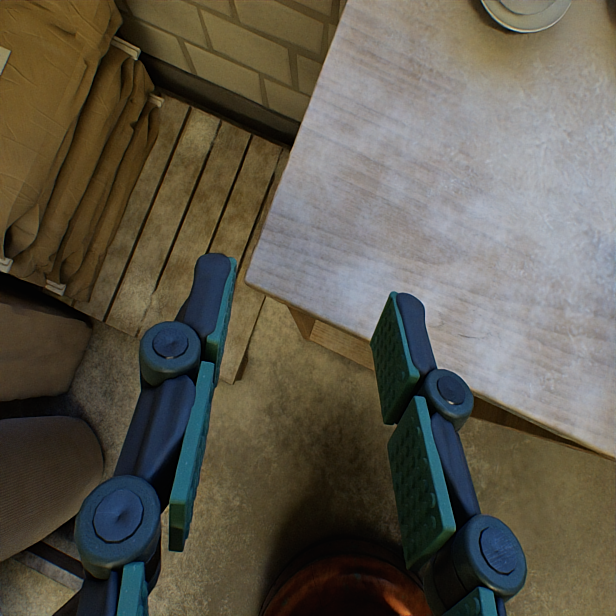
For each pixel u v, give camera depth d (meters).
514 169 0.423
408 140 0.427
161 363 0.109
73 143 0.952
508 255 0.414
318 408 1.266
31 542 0.983
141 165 1.201
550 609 1.203
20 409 1.266
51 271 1.037
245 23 0.927
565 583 1.211
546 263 0.413
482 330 0.406
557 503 1.236
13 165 0.810
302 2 0.806
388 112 0.431
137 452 0.099
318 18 0.829
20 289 1.215
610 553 1.220
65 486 1.030
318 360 1.282
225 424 1.261
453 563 0.103
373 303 0.409
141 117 1.160
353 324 0.406
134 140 1.157
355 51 0.438
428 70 0.436
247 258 1.203
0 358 0.961
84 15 0.868
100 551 0.079
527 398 0.399
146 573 0.090
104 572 0.080
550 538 1.225
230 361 1.171
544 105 0.431
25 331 1.004
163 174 1.239
